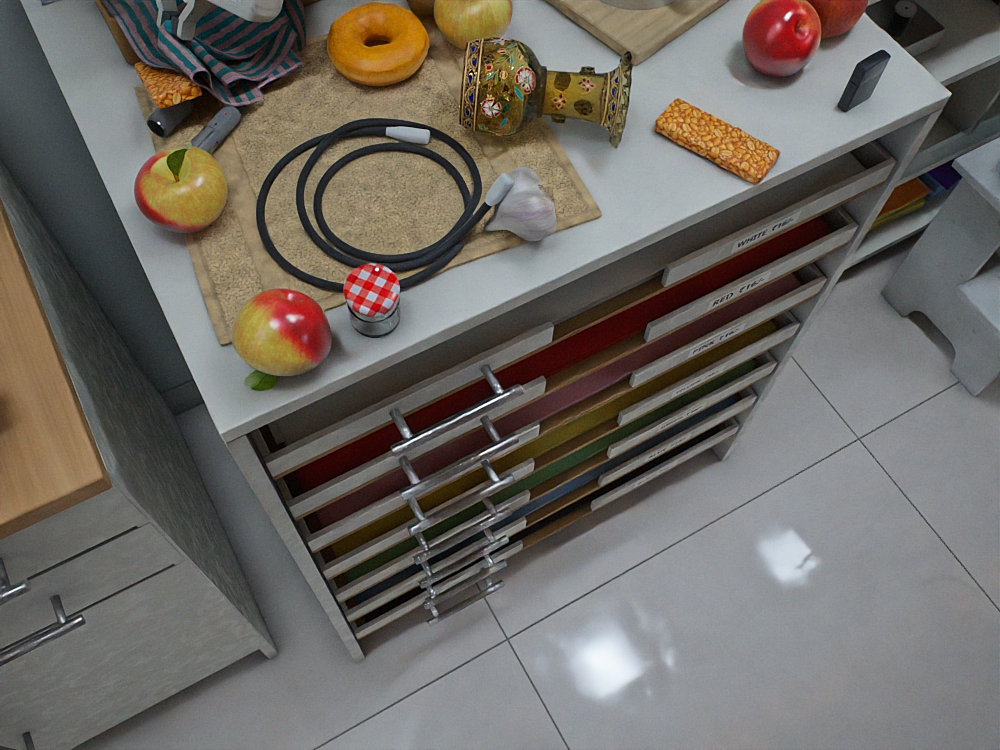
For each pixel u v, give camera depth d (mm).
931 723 1538
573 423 1259
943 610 1630
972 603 1637
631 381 1161
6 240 931
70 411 840
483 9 888
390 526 1184
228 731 1514
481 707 1538
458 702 1542
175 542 1037
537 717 1532
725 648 1592
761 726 1531
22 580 932
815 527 1700
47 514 813
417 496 1089
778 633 1606
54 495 800
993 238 1620
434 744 1509
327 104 907
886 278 1974
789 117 914
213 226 832
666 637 1599
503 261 824
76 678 1200
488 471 1089
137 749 1498
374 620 1446
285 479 979
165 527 1018
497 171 869
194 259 815
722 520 1704
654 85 933
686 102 902
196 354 773
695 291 1087
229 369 767
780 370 1448
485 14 889
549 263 824
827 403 1826
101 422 935
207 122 893
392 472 1096
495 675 1564
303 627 1597
